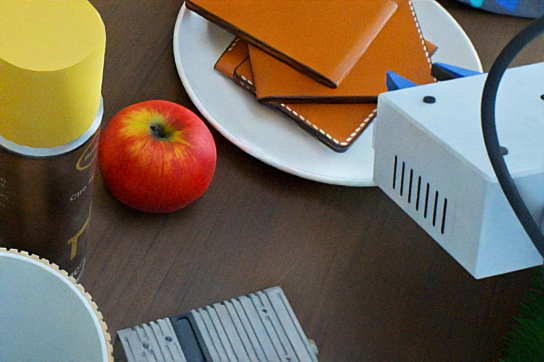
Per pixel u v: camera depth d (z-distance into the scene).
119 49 0.611
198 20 0.615
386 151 0.448
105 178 0.510
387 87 0.516
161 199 0.495
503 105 0.422
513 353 0.434
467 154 0.387
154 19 0.631
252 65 0.567
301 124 0.550
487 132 0.345
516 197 0.360
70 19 0.356
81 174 0.402
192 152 0.489
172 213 0.528
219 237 0.519
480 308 0.493
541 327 0.442
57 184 0.396
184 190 0.492
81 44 0.347
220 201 0.534
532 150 0.385
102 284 0.498
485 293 0.499
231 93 0.579
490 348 0.479
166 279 0.501
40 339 0.423
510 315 0.491
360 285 0.501
